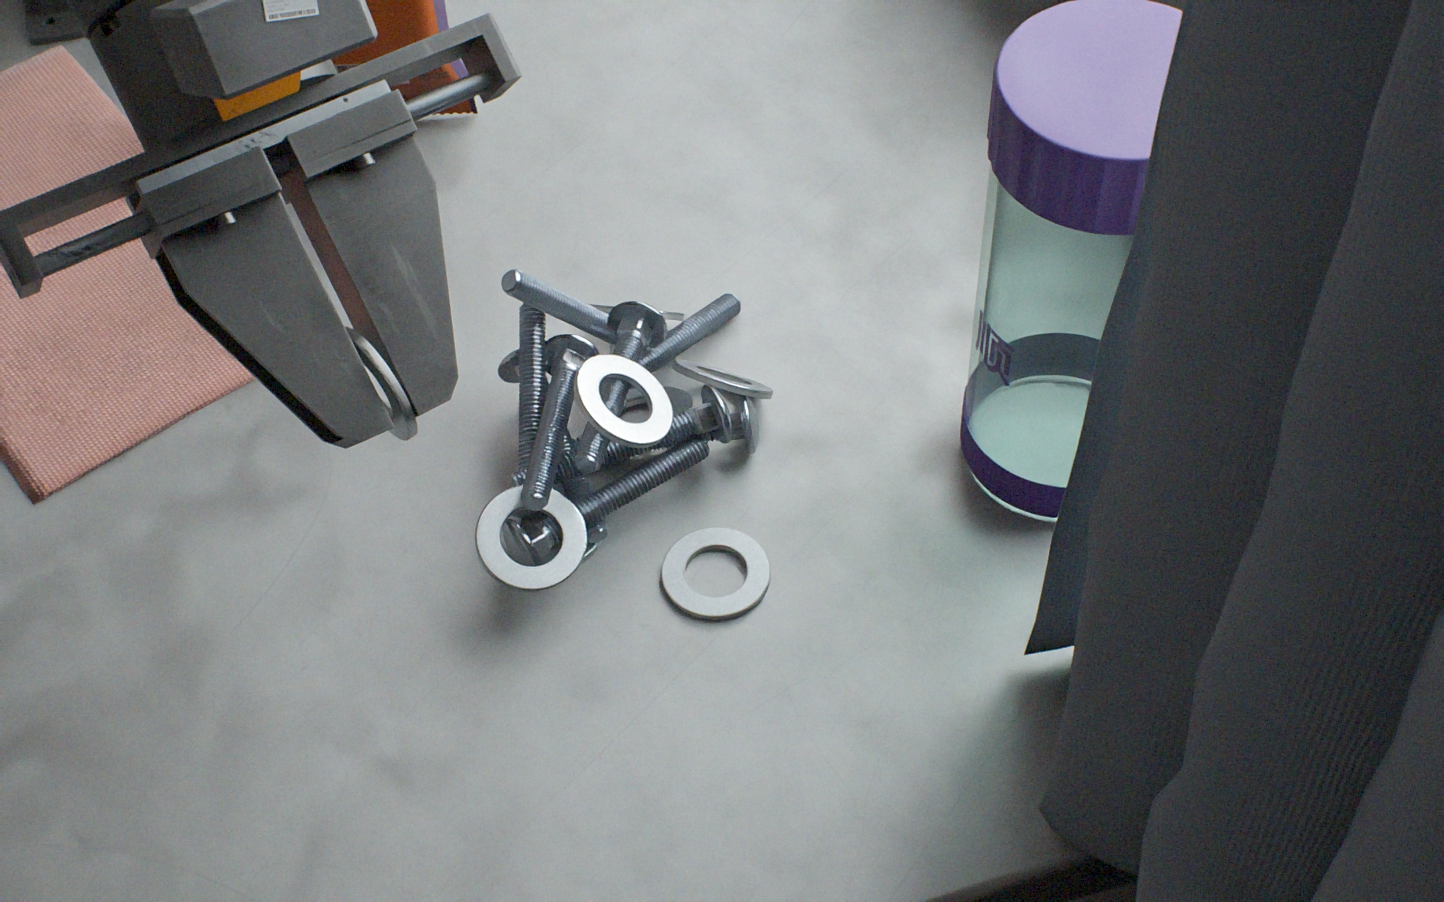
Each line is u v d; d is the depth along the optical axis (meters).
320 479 0.701
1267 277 0.393
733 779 0.621
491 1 0.862
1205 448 0.437
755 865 0.603
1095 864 0.604
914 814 0.611
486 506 0.653
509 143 0.805
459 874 0.604
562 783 0.622
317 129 0.535
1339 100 0.357
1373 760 0.444
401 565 0.677
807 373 0.723
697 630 0.656
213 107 0.519
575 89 0.824
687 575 0.670
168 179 0.528
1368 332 0.339
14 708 0.647
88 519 0.694
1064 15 0.579
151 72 0.521
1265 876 0.492
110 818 0.621
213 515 0.693
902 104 0.811
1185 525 0.462
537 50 0.841
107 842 0.616
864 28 0.841
